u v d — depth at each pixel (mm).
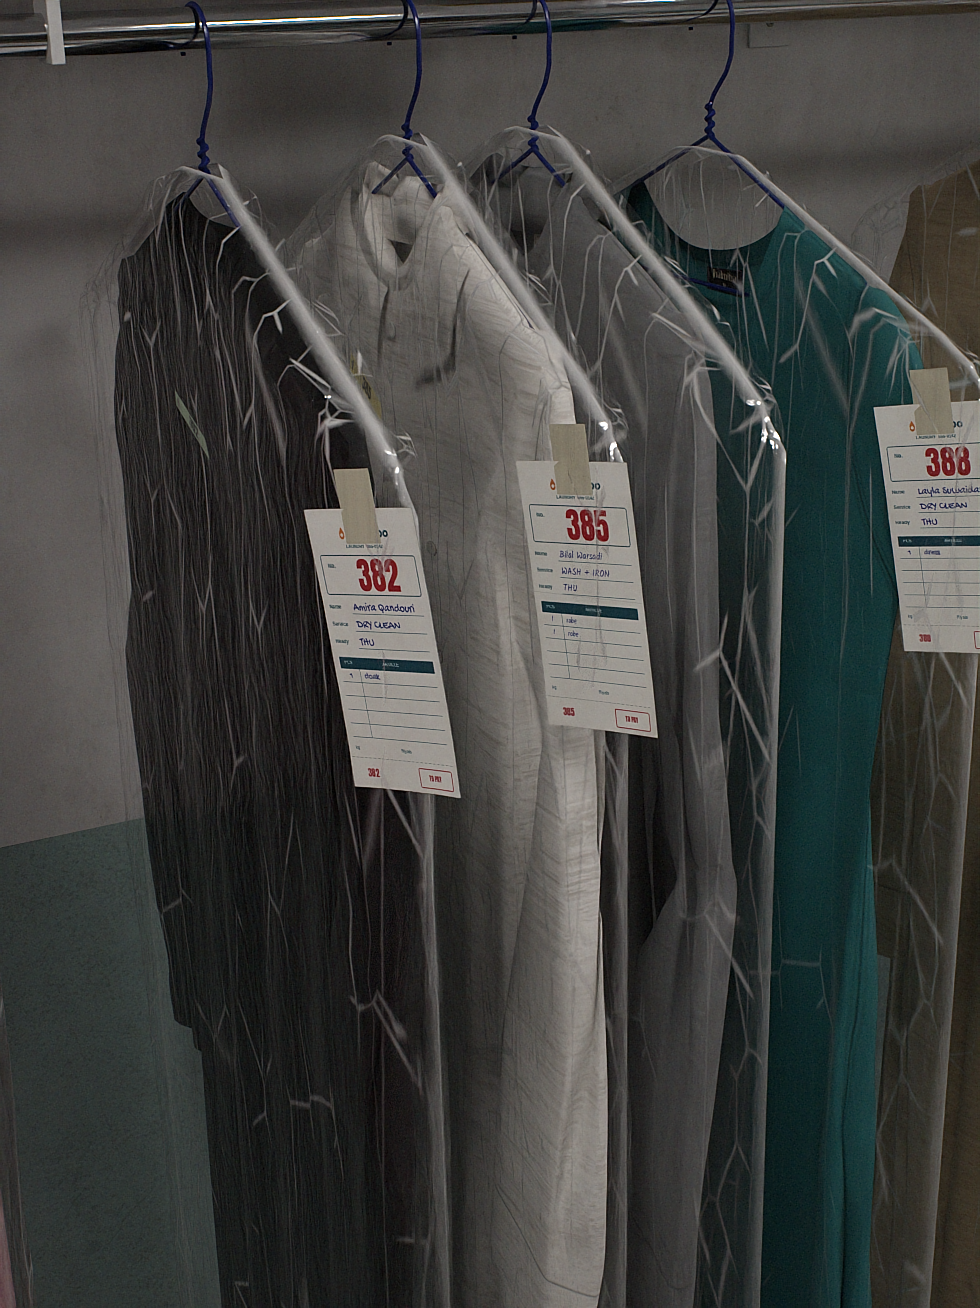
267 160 1486
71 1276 1717
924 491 1129
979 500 1108
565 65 1569
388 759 999
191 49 1123
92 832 1594
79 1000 1636
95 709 1562
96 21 1090
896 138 1731
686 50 1613
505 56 1544
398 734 989
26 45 1077
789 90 1668
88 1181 1695
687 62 1617
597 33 1573
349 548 972
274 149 1485
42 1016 1626
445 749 969
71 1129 1671
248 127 1471
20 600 1507
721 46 1626
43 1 1074
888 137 1727
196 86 1445
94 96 1414
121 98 1423
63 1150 1674
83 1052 1653
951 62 1732
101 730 1570
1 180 1404
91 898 1612
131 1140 1701
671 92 1619
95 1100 1673
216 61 1445
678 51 1610
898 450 1133
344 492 963
